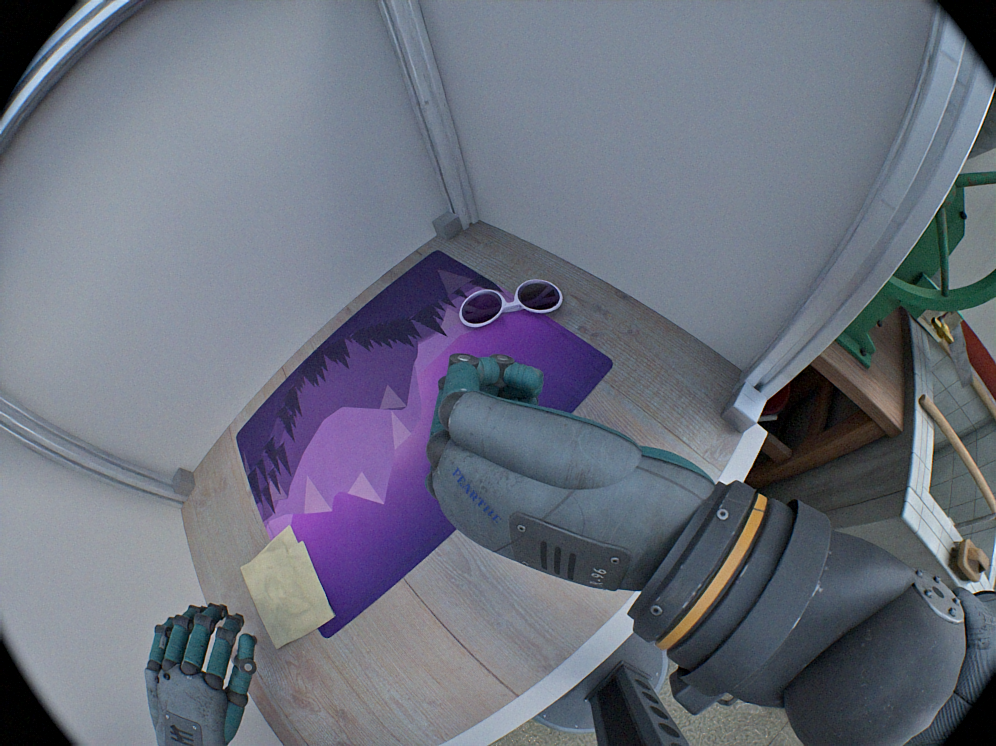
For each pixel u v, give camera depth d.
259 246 0.329
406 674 0.227
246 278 0.339
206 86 0.139
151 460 0.306
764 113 0.126
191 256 0.254
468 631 0.250
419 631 0.253
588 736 0.560
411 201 0.472
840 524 0.360
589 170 0.304
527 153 0.347
